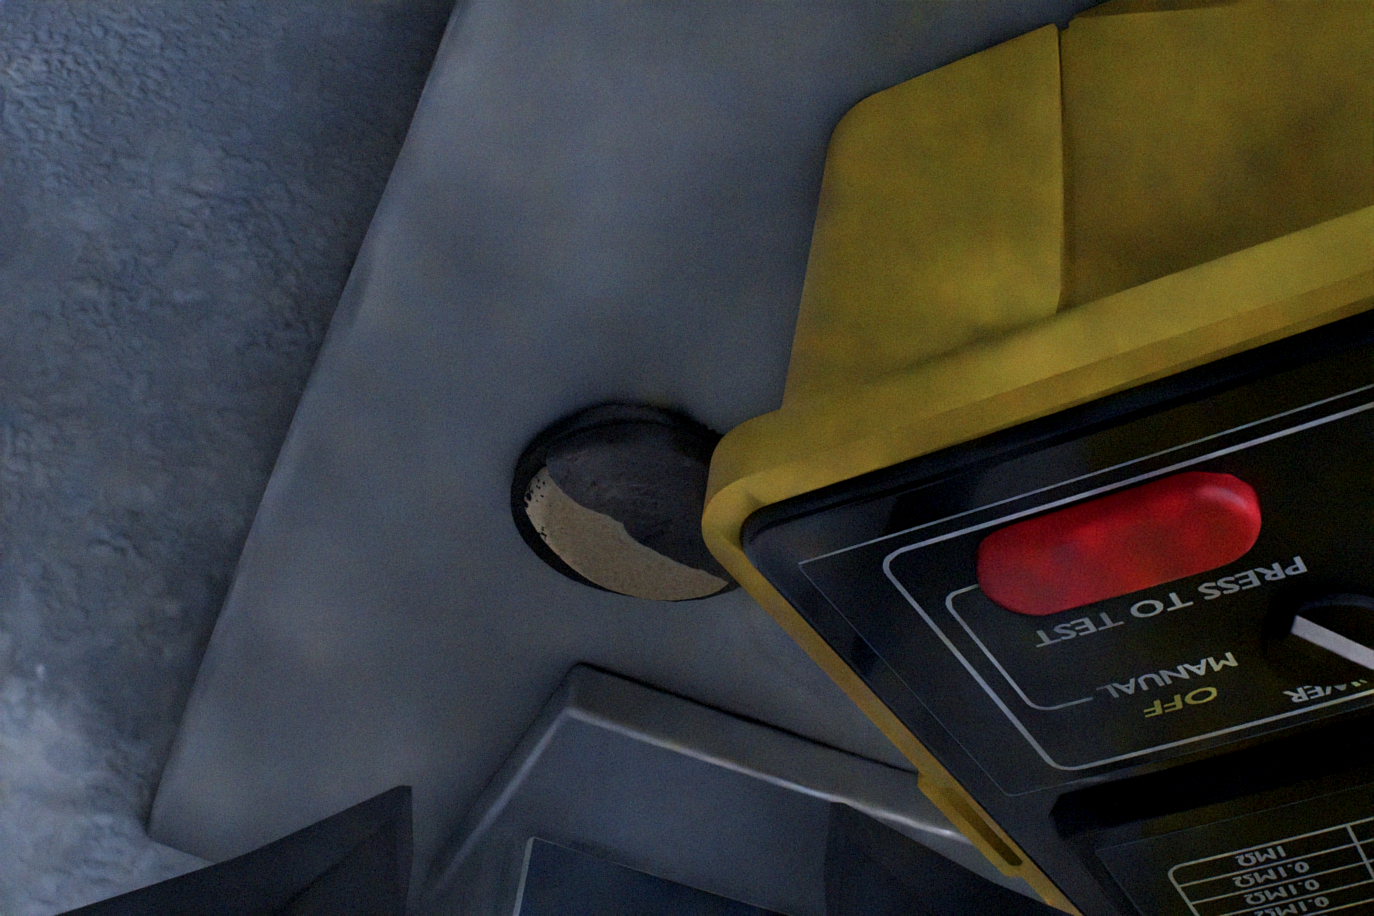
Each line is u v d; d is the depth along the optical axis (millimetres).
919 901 177
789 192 252
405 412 298
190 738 391
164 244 543
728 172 251
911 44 230
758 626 329
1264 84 190
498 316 279
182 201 555
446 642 347
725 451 199
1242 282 168
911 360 194
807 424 192
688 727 345
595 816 366
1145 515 182
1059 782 226
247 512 502
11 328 505
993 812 233
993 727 219
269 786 401
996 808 233
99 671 458
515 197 260
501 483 309
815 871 371
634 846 373
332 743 382
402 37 633
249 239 556
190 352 525
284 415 525
